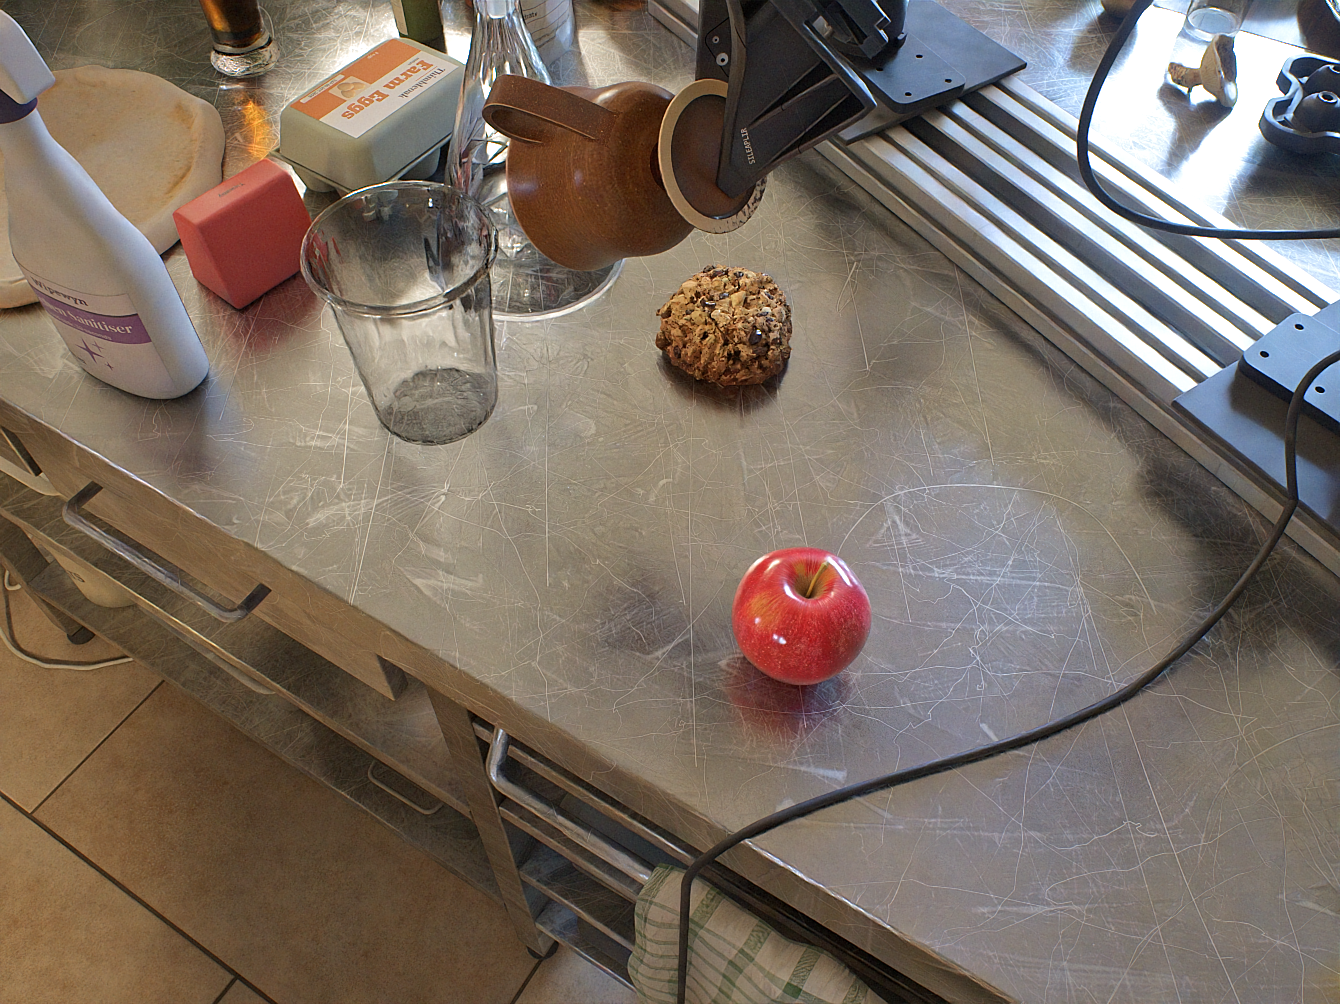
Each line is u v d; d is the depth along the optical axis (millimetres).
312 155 864
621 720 631
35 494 1281
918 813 598
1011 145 884
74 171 664
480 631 666
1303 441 693
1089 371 788
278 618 867
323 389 783
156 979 1400
